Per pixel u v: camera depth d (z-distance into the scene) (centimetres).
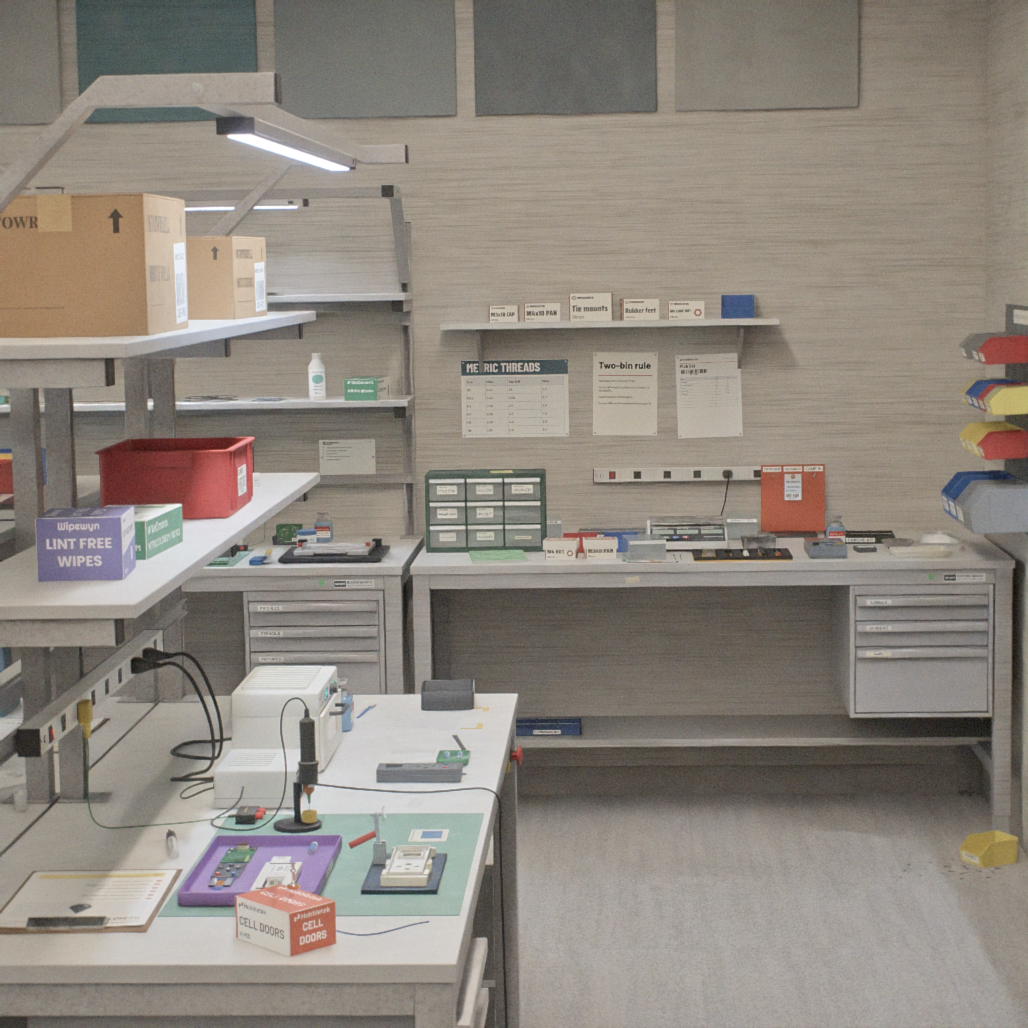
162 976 292.1
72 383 285.9
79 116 282.0
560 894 637.2
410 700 465.7
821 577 668.2
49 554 309.3
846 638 681.3
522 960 577.5
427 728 437.2
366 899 319.5
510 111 728.6
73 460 378.7
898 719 732.1
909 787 750.1
